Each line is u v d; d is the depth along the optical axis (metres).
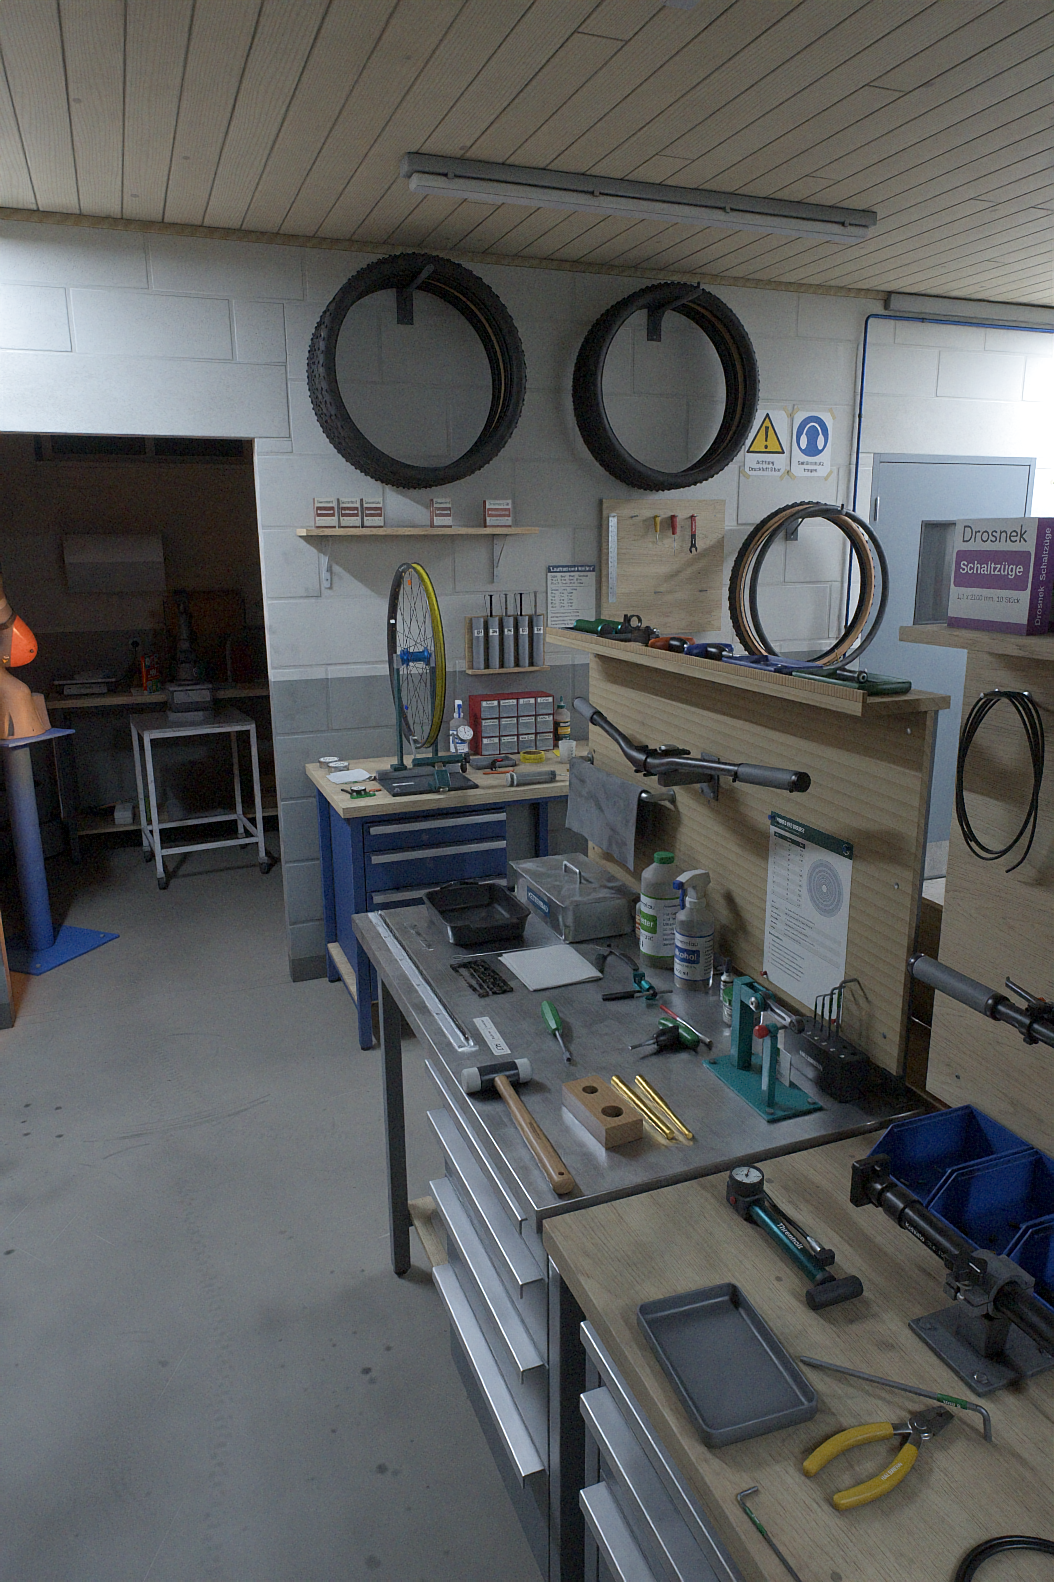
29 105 2.395
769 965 1.746
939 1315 1.076
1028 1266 1.116
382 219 3.278
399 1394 2.096
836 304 4.254
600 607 4.166
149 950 4.369
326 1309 2.329
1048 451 4.835
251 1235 2.578
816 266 3.899
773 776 1.495
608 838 2.155
